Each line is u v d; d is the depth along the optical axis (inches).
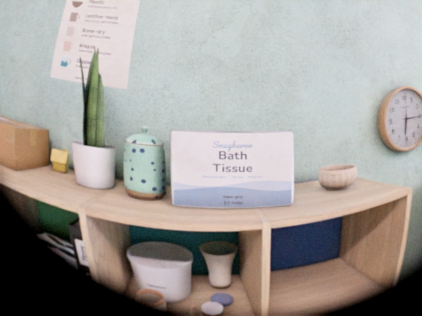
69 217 24.06
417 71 43.52
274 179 23.17
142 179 22.17
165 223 16.52
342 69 40.80
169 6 39.41
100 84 28.09
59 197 15.65
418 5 49.56
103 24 36.34
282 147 24.47
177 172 22.46
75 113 30.86
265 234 17.50
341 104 38.65
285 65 39.37
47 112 29.70
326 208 20.27
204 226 17.03
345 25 43.85
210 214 19.81
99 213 15.50
